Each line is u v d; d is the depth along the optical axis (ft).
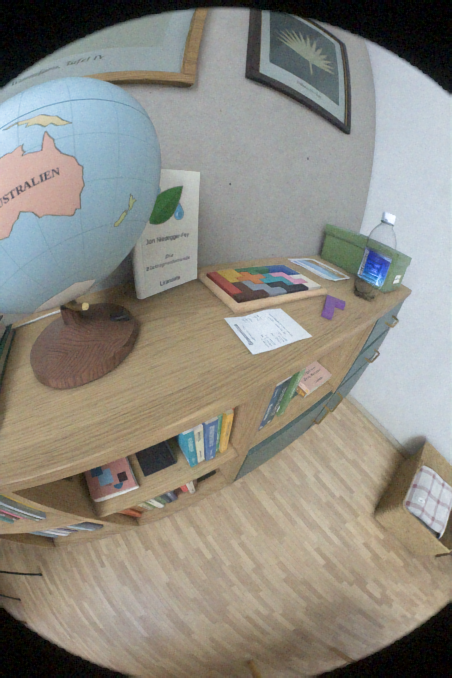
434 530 1.031
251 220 1.565
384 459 2.687
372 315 1.207
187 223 1.075
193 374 0.743
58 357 0.654
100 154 0.237
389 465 2.579
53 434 0.493
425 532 1.020
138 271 1.005
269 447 1.883
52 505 0.619
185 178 0.884
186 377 0.731
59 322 0.824
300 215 1.781
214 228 1.453
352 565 1.398
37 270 0.309
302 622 0.779
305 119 1.019
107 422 0.565
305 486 2.510
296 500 2.354
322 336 0.968
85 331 0.742
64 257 0.341
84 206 0.290
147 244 0.959
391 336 2.646
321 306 1.208
